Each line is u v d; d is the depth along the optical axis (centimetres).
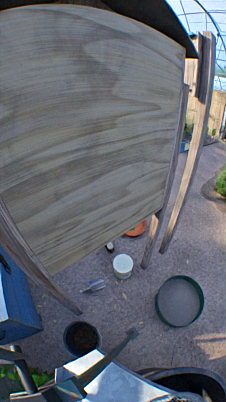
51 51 13.4
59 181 27.2
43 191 25.8
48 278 40.7
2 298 40.5
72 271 100.8
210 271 97.7
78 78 18.9
